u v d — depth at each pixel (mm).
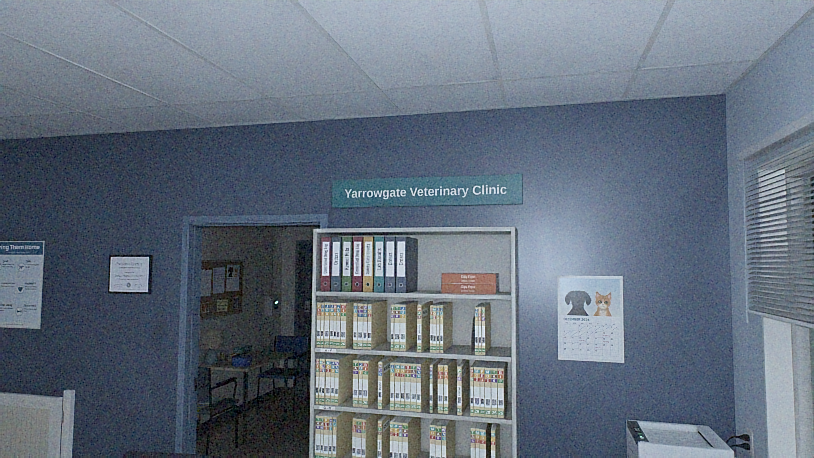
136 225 3616
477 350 2697
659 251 2808
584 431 2847
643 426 2710
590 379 2855
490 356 2663
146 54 2299
